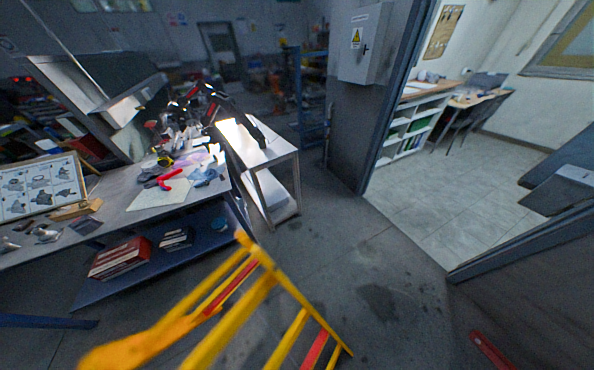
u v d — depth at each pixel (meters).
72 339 1.080
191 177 0.976
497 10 2.000
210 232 1.446
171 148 1.388
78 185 0.892
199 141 1.457
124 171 1.086
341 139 1.792
